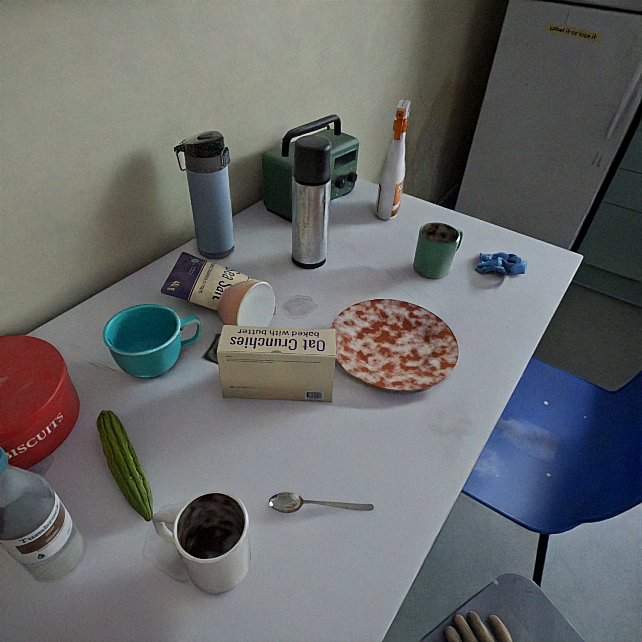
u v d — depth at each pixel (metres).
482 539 1.350
